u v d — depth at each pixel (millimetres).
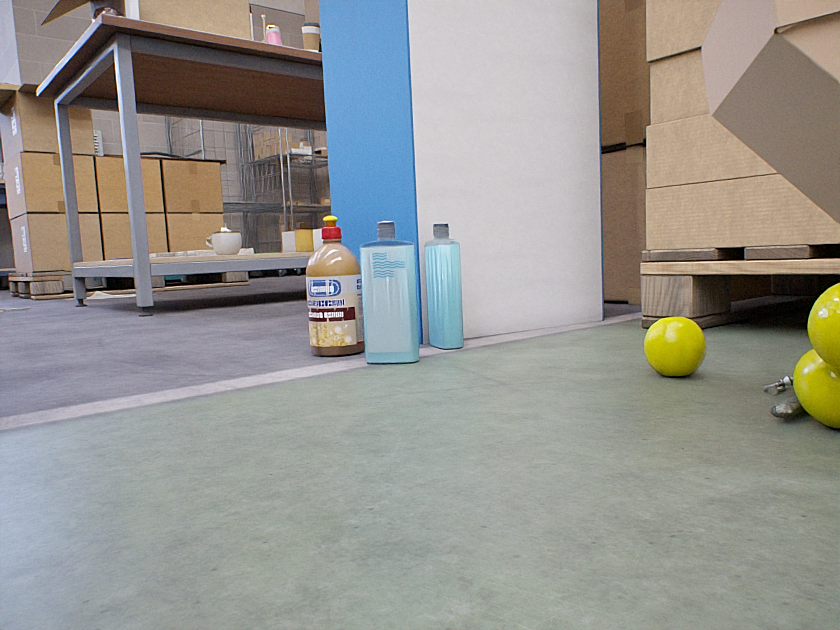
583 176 1324
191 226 3953
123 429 649
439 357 999
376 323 953
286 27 6603
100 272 2367
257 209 6117
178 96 2748
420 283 1140
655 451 506
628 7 1608
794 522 370
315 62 2354
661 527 371
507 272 1238
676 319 766
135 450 574
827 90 439
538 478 458
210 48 2138
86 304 2738
